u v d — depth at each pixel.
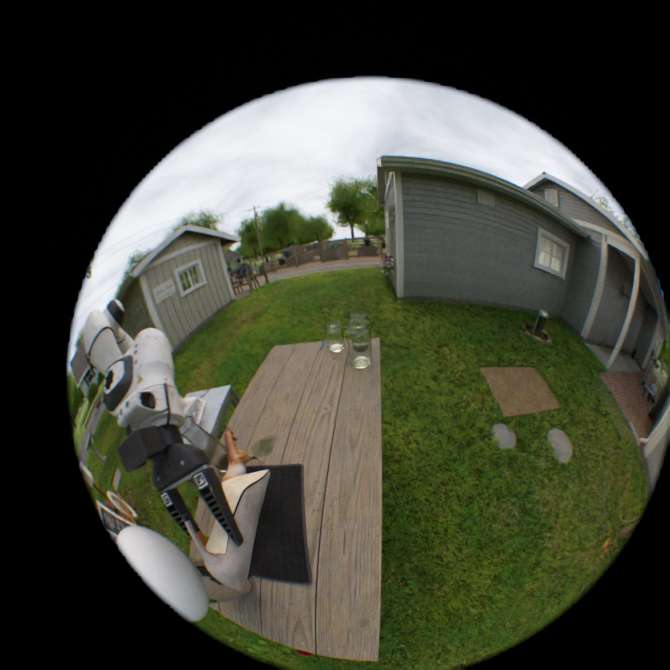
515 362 1.899
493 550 0.655
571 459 0.920
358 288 4.140
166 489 0.124
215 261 3.727
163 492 0.115
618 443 0.709
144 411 0.108
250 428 0.571
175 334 2.847
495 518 0.816
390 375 1.866
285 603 0.177
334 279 5.080
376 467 0.471
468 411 1.441
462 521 0.858
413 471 1.121
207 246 3.167
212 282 3.862
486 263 2.622
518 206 1.643
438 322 2.676
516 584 0.386
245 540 0.160
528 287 2.760
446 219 2.192
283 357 0.873
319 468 0.473
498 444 1.209
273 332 2.737
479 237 2.311
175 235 1.720
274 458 0.492
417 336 2.358
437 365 1.942
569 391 1.476
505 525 0.757
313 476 0.455
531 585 0.309
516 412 1.399
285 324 2.966
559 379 1.641
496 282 2.840
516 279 2.710
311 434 0.555
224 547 0.121
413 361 1.987
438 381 1.758
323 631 0.122
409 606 0.477
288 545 0.306
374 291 3.900
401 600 0.513
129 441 0.070
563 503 0.675
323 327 2.703
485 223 2.095
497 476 1.022
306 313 3.193
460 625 0.265
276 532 0.328
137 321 1.941
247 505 0.201
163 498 0.110
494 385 1.668
